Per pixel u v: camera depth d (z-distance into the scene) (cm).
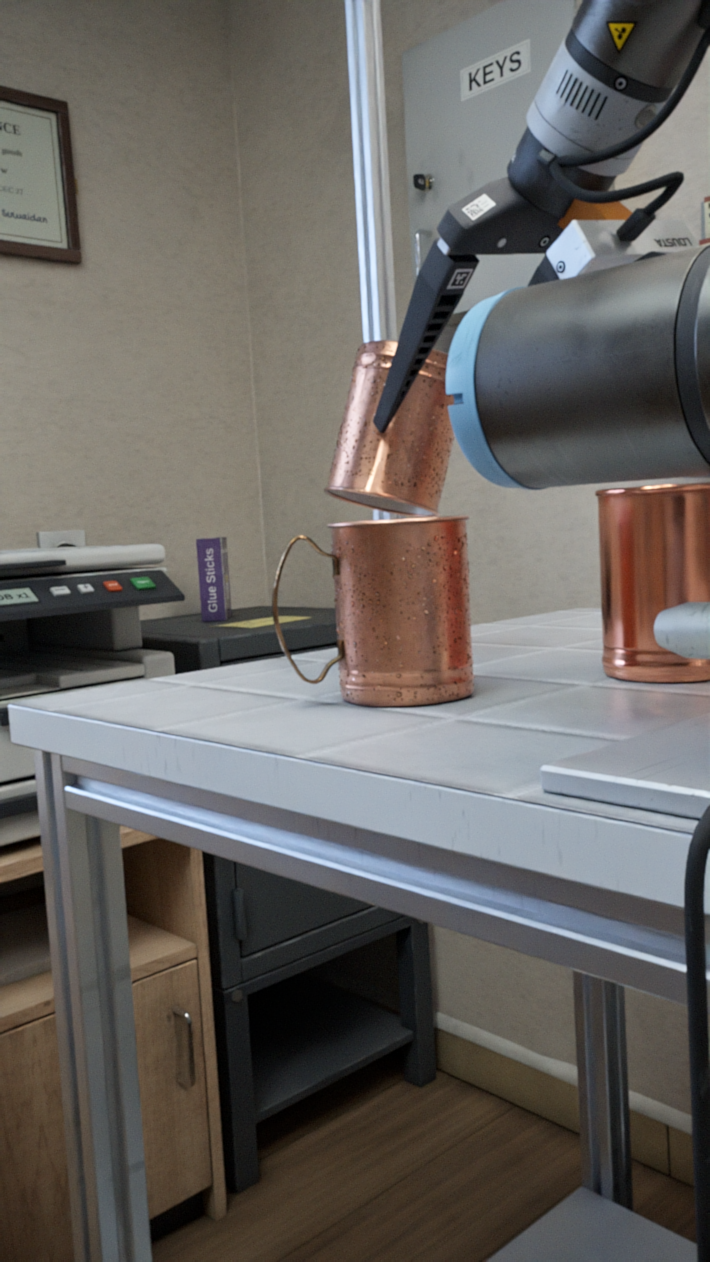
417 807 44.9
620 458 44.5
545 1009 170.3
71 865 70.4
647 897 37.2
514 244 62.2
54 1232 135.0
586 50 54.8
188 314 195.7
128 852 158.7
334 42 180.5
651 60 53.9
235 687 73.0
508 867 43.0
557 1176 157.4
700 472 44.0
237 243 202.5
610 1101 113.9
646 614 64.5
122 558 139.1
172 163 192.4
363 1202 153.9
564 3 138.9
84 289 181.7
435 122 156.2
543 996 170.3
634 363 41.7
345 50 178.9
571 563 157.2
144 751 60.1
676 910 37.6
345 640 63.1
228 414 202.4
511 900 44.2
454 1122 172.4
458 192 154.5
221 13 198.4
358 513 188.8
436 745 51.2
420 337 65.6
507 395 45.9
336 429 190.5
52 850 72.1
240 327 203.6
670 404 41.3
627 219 56.3
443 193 156.5
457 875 45.1
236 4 197.4
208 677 78.6
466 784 43.5
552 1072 169.4
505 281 150.2
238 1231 149.4
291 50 188.2
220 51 198.5
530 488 50.2
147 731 59.8
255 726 58.6
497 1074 178.1
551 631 95.1
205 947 148.7
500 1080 177.8
